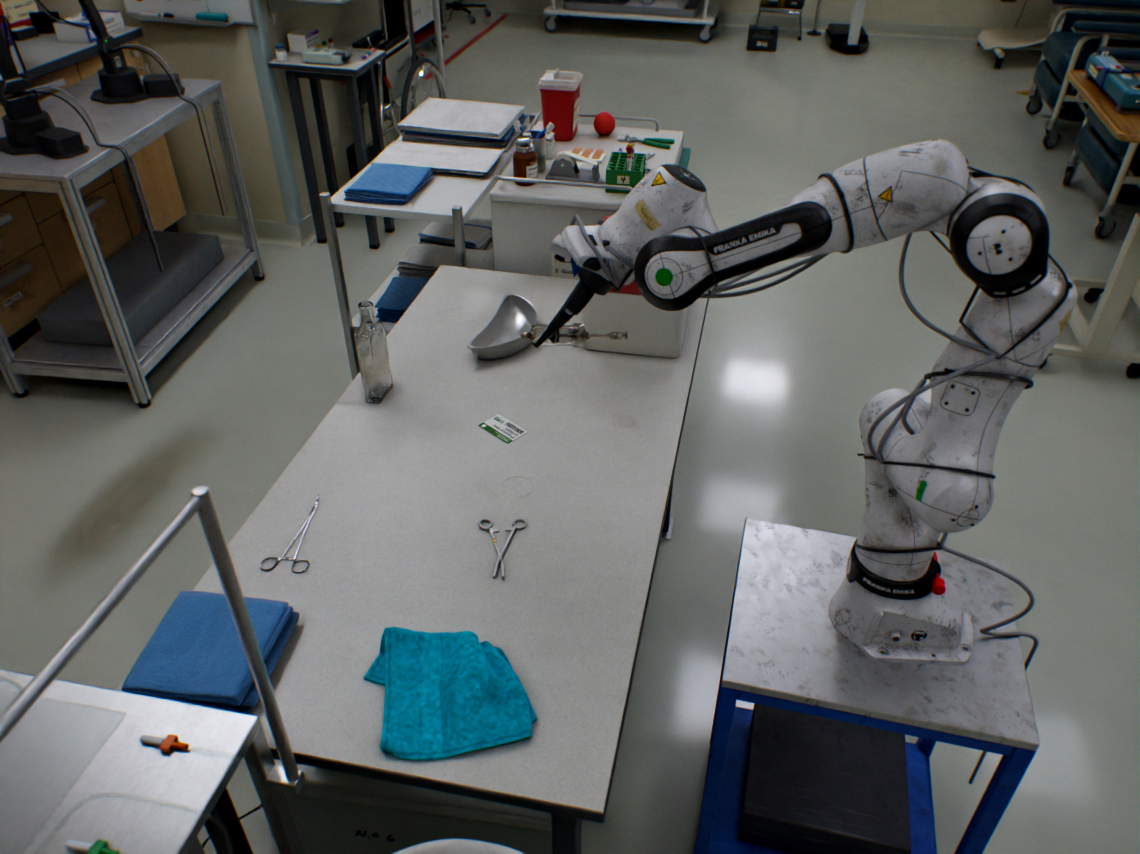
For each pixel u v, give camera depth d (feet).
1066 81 16.684
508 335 6.623
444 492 5.189
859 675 4.463
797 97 19.959
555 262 7.505
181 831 3.225
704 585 7.982
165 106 10.110
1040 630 7.642
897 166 3.546
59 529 8.415
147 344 10.151
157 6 11.665
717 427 9.906
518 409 5.872
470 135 8.650
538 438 5.623
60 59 10.571
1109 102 10.070
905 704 4.330
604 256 4.099
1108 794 6.432
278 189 12.959
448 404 5.903
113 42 10.111
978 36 23.223
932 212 3.571
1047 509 8.901
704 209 4.013
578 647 4.293
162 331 10.387
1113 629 7.669
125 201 12.043
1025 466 9.448
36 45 10.966
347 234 13.767
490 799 3.720
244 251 12.112
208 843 6.017
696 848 5.384
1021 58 22.930
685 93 20.064
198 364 10.738
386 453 5.472
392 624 4.387
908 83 20.979
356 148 12.460
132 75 10.206
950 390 3.790
